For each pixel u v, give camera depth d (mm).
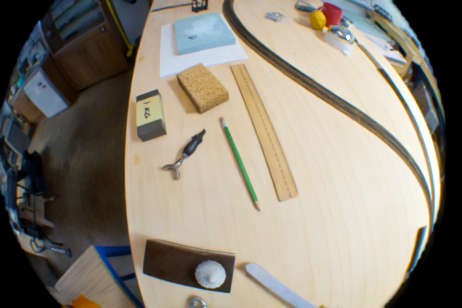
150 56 440
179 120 337
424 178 231
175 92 369
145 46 469
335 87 360
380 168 271
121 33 1532
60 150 1578
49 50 1122
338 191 263
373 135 302
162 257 201
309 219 249
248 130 320
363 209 243
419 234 171
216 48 424
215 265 184
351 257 211
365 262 200
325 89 348
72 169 1463
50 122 1810
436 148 719
